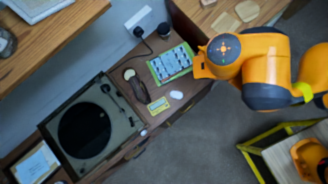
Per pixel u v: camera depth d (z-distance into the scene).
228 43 0.433
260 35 0.447
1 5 0.572
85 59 1.014
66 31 0.539
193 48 1.231
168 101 1.092
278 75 0.435
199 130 1.747
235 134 1.702
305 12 1.776
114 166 1.354
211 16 0.921
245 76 0.475
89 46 0.957
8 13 0.574
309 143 1.018
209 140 1.723
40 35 0.548
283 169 1.041
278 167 1.046
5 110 0.922
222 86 1.777
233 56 0.429
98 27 0.897
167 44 1.142
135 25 1.000
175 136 1.767
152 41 1.157
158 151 1.767
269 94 0.432
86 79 1.165
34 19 0.544
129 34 1.095
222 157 1.689
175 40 1.139
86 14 0.538
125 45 1.154
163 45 1.144
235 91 1.755
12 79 0.539
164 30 1.044
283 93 0.432
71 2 0.543
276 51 0.437
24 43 0.551
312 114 1.645
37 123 1.189
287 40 0.449
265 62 0.440
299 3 1.555
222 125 1.727
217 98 1.767
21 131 1.144
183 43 1.109
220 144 1.706
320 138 1.040
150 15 1.017
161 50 1.141
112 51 1.115
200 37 1.008
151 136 1.628
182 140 1.754
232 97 1.751
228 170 1.667
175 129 1.776
